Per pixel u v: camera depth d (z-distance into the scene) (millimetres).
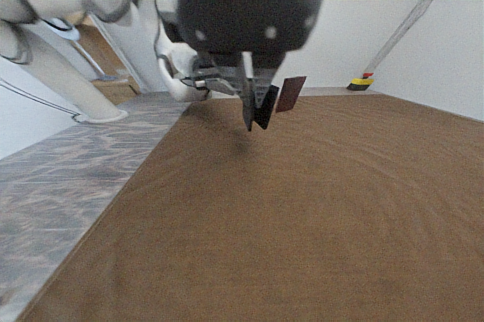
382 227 139
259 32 77
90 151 262
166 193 179
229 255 123
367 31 479
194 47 102
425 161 217
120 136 308
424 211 151
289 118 365
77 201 173
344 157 229
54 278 113
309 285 106
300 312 95
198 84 243
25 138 683
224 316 94
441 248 123
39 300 103
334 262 117
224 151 251
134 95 1024
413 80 455
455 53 367
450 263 115
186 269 115
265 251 124
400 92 492
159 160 234
